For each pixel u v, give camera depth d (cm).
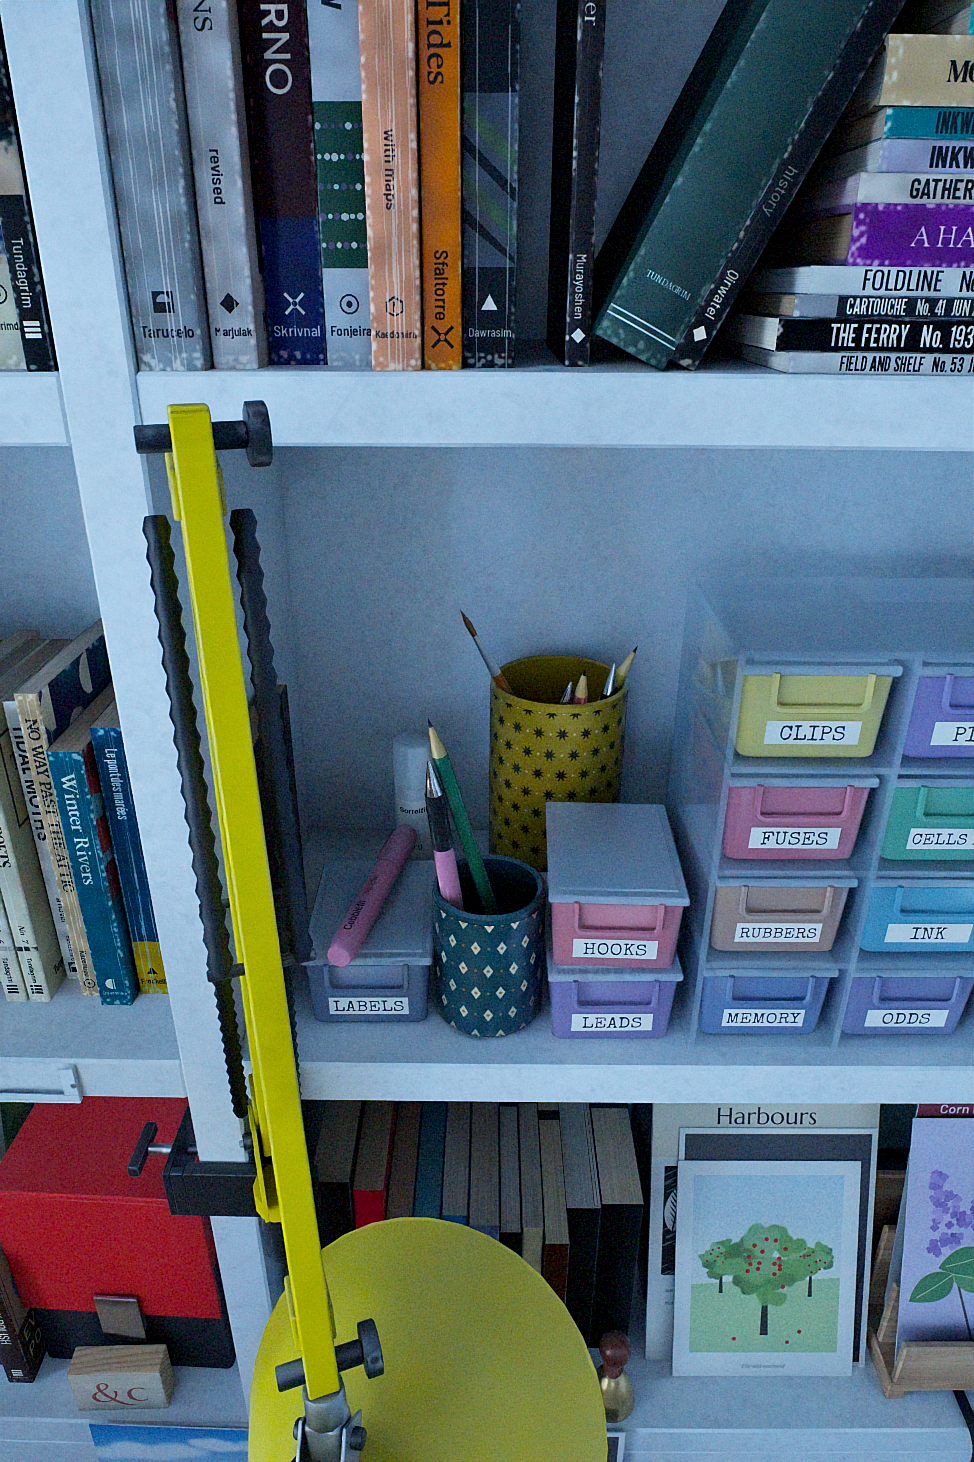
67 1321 60.2
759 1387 60.8
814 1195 60.6
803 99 29.0
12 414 32.6
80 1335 60.8
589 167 31.5
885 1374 60.0
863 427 32.5
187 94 29.5
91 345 31.5
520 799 54.0
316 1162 52.1
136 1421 58.7
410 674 60.3
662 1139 60.6
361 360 34.3
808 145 29.7
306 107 31.2
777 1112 60.4
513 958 44.8
